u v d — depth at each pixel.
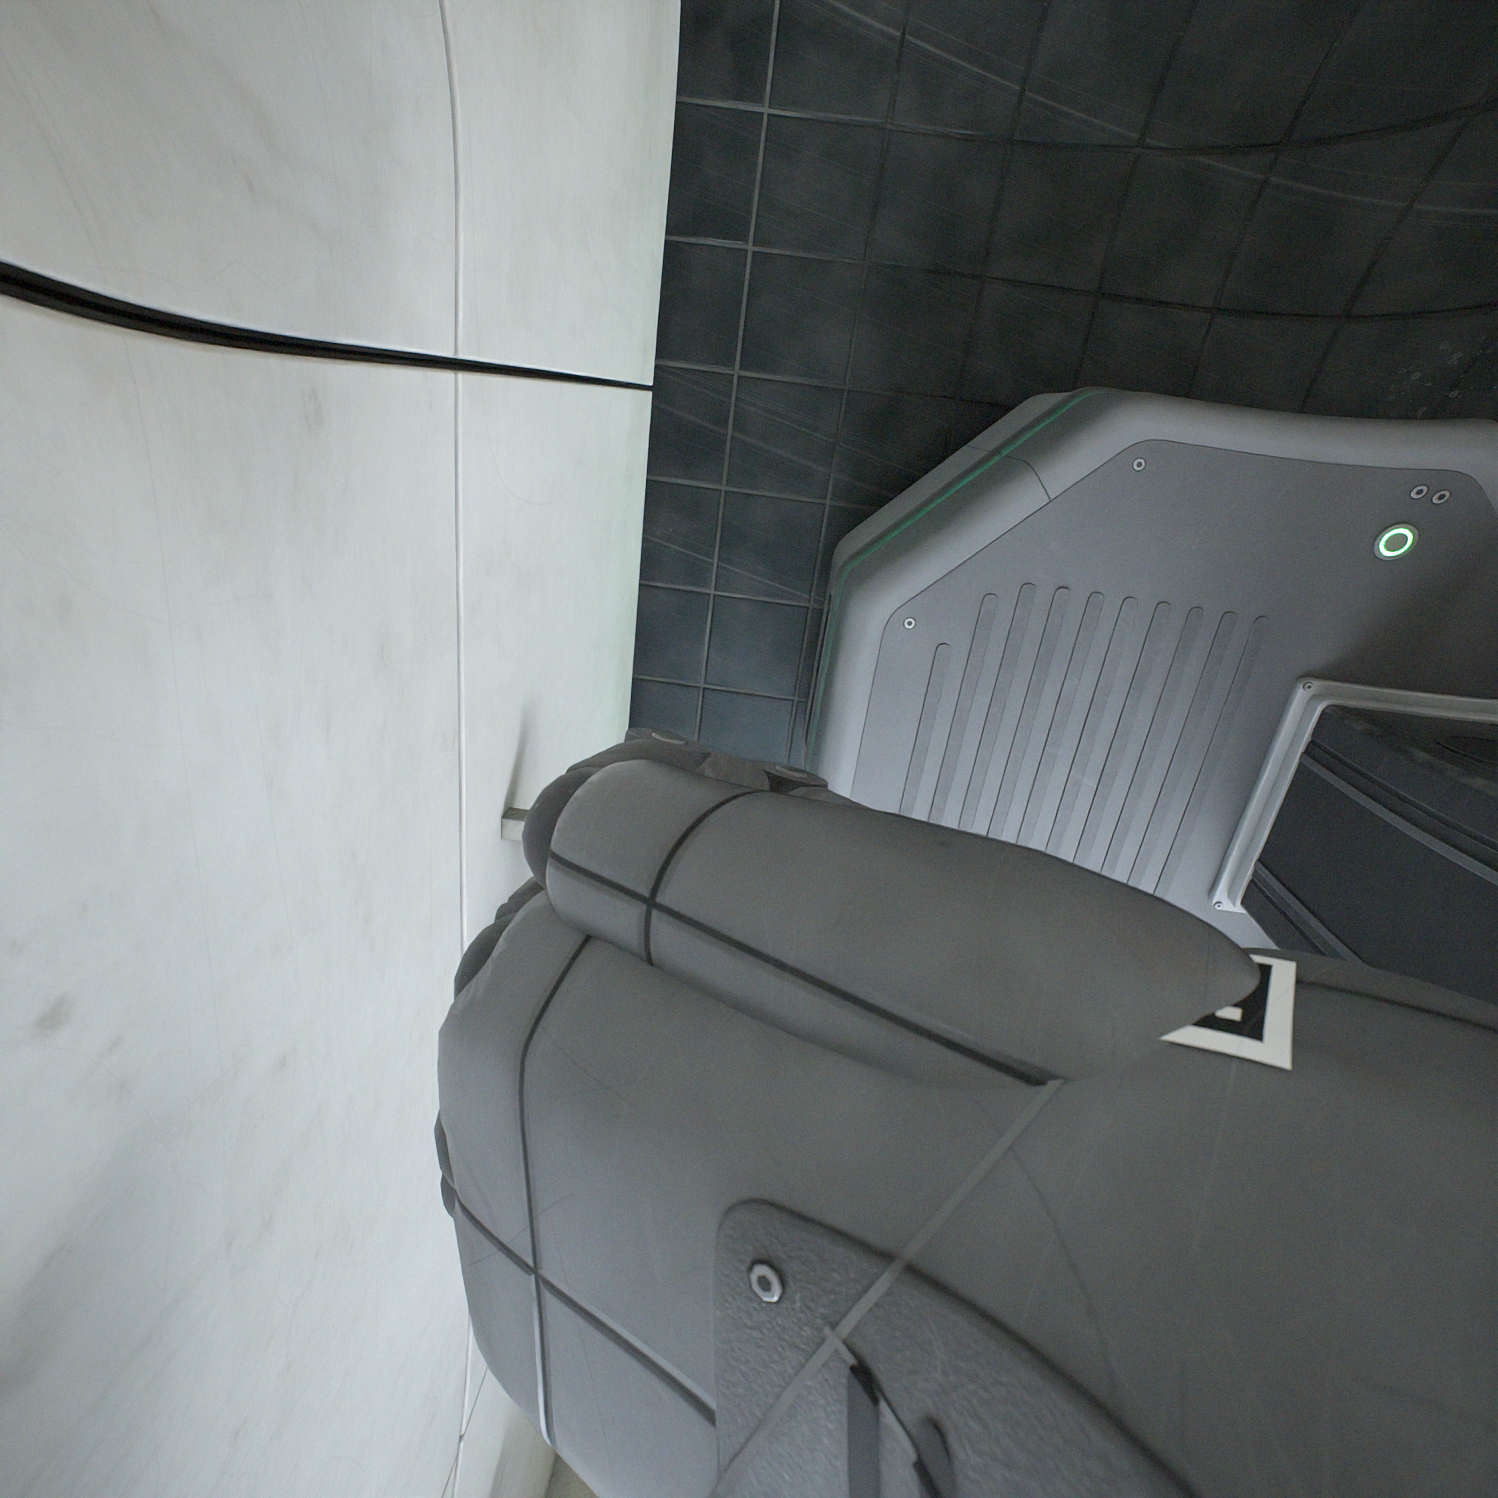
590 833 0.076
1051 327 0.675
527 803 0.422
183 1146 0.179
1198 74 0.613
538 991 0.076
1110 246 0.651
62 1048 0.144
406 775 0.268
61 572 0.128
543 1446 0.846
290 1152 0.223
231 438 0.160
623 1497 0.075
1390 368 0.674
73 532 0.129
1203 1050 0.051
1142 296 0.662
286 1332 0.244
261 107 0.163
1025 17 0.605
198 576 0.156
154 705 0.149
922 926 0.061
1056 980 0.056
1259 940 0.600
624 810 0.076
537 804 0.084
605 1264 0.070
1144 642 0.521
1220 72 0.613
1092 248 0.652
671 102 0.532
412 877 0.285
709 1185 0.062
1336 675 0.521
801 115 0.631
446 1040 0.083
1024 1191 0.051
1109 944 0.057
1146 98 0.617
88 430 0.130
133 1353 0.186
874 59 0.615
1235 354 0.674
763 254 0.669
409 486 0.241
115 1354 0.181
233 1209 0.202
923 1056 0.059
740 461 0.732
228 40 0.158
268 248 0.164
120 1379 0.186
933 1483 0.051
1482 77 0.621
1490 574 0.494
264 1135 0.209
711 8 0.611
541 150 0.308
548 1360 0.079
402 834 0.271
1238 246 0.647
